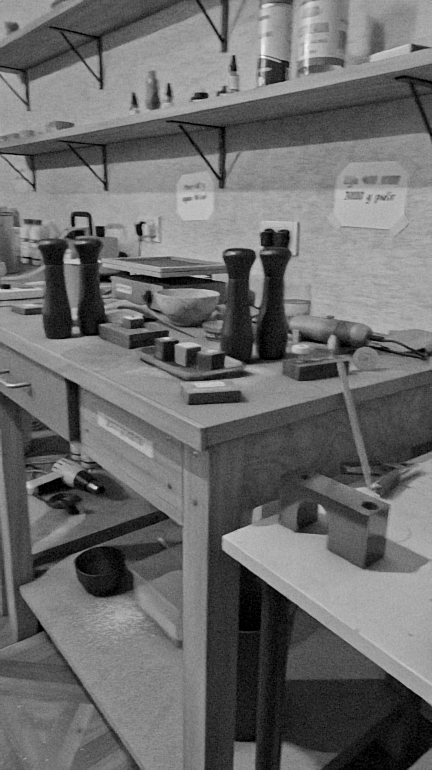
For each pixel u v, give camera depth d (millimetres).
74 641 1297
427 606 540
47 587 1477
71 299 1326
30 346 1011
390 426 921
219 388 720
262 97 1050
